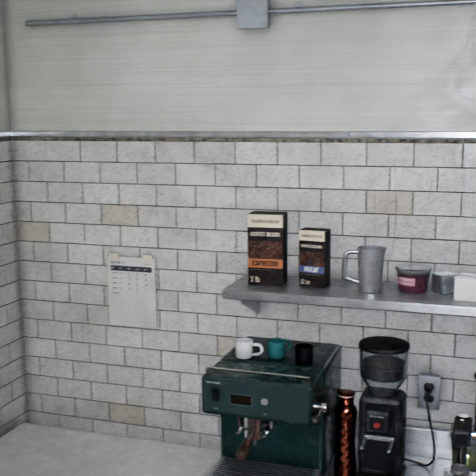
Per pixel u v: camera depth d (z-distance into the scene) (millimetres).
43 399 3142
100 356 3019
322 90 2565
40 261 3037
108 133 2843
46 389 3129
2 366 2995
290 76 2591
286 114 2618
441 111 2455
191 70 2699
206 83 2690
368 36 2488
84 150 2887
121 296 2935
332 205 2620
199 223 2788
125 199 2868
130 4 2730
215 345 2851
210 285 2817
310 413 2236
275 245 2531
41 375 3129
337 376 2576
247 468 2435
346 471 2478
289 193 2662
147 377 2968
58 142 2917
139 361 2967
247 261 2755
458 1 2364
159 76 2741
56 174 2943
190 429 2946
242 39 2622
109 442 2881
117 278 2928
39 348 3106
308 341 2732
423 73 2453
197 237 2801
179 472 2639
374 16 2471
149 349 2945
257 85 2633
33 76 2903
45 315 3069
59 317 3049
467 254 2505
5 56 2918
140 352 2959
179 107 2737
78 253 2971
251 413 2293
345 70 2530
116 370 3007
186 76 2709
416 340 2607
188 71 2703
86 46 2812
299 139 2621
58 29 2837
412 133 2495
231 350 2565
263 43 2601
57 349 3079
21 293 3088
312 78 2569
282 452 2460
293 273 2706
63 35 2834
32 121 2938
